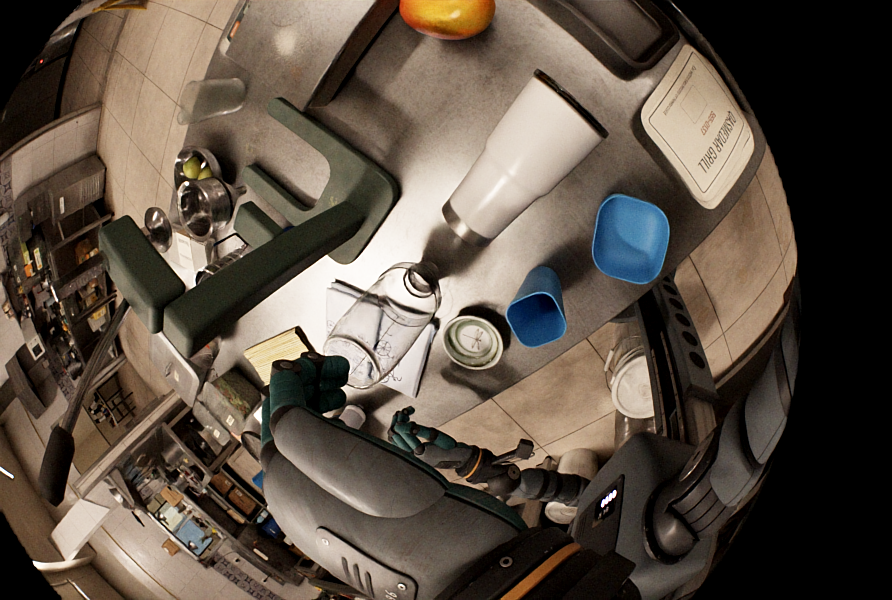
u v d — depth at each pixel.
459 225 0.388
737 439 0.119
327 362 0.178
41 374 3.577
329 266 0.610
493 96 0.356
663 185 0.298
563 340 0.471
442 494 0.090
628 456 0.320
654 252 0.331
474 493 0.091
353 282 0.603
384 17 0.334
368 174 0.466
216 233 0.714
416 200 0.478
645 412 0.979
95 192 2.574
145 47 1.574
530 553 0.067
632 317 0.984
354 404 0.775
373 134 0.454
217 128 0.569
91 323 3.810
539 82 0.261
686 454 0.261
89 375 0.241
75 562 1.814
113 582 2.649
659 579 0.147
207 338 0.304
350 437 0.108
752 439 0.099
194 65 1.511
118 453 1.836
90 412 5.641
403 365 0.630
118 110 2.042
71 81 2.316
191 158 0.593
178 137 1.856
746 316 0.813
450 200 0.395
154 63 1.622
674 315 0.580
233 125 0.550
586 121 0.250
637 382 0.953
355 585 0.098
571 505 0.552
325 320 0.682
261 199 0.606
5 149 1.889
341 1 0.300
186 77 1.581
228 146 0.579
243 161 0.581
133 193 2.436
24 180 1.691
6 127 1.549
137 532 3.535
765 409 0.089
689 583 0.132
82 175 2.294
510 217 0.365
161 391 4.625
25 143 1.400
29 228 1.899
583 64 0.277
